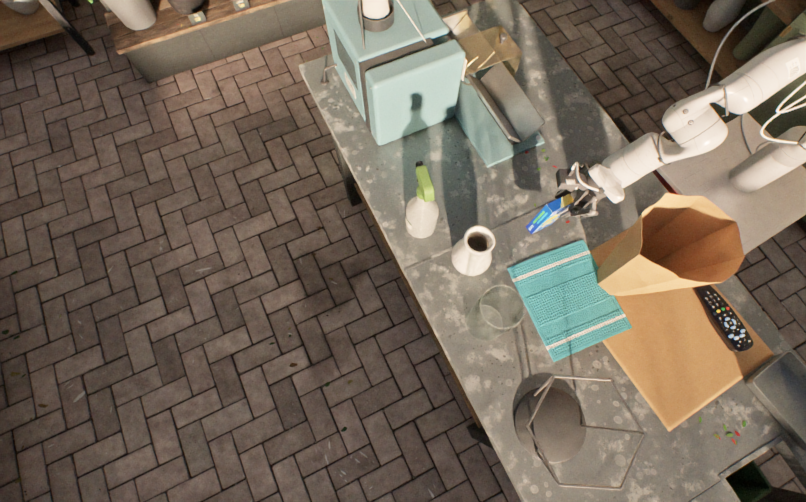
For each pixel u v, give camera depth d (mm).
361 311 1947
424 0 1067
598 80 2457
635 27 2611
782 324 1976
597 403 977
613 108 2390
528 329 1033
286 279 1991
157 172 2172
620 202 1162
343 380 1838
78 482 1682
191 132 2263
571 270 1086
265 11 2302
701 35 2411
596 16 2635
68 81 2359
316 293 1974
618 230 1132
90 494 1664
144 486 1678
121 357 1855
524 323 1038
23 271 1971
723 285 1085
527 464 928
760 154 1106
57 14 2169
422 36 1008
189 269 1996
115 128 2260
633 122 2359
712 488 921
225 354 1864
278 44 2492
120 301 1934
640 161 785
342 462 1727
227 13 2219
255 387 1819
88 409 1773
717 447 950
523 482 916
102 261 2000
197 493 1675
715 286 1084
